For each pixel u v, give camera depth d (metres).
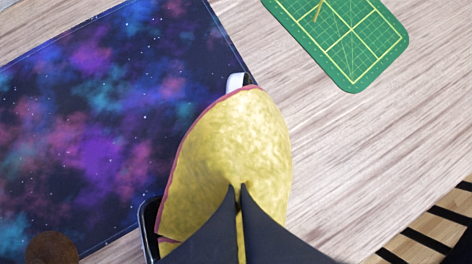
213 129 0.217
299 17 0.337
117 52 0.308
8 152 0.281
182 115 0.306
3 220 0.270
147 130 0.299
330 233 0.306
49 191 0.280
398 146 0.329
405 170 0.326
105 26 0.311
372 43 0.342
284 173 0.223
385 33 0.347
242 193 0.180
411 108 0.338
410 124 0.335
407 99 0.339
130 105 0.301
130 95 0.303
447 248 0.428
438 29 0.360
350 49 0.338
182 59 0.314
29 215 0.274
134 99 0.303
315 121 0.323
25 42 0.302
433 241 0.456
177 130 0.303
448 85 0.349
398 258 0.473
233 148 0.212
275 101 0.321
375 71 0.337
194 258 0.123
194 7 0.325
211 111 0.231
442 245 0.439
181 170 0.235
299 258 0.122
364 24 0.345
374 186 0.319
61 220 0.277
